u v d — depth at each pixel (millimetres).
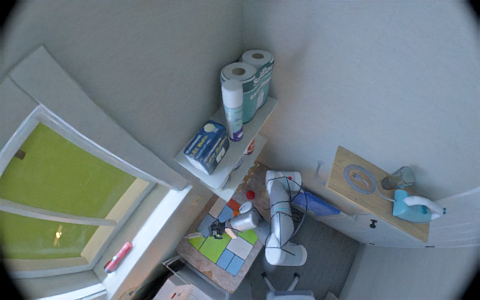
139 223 551
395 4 190
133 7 176
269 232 702
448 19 129
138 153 330
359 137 534
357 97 425
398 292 722
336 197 1036
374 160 566
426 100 280
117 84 226
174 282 723
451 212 411
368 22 257
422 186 468
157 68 284
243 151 506
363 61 335
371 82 362
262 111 595
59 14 95
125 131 273
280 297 994
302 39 391
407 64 262
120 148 278
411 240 828
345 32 309
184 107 424
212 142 382
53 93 130
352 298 1126
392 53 271
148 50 245
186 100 416
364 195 516
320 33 349
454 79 192
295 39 402
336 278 1427
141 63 247
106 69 196
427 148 360
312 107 570
